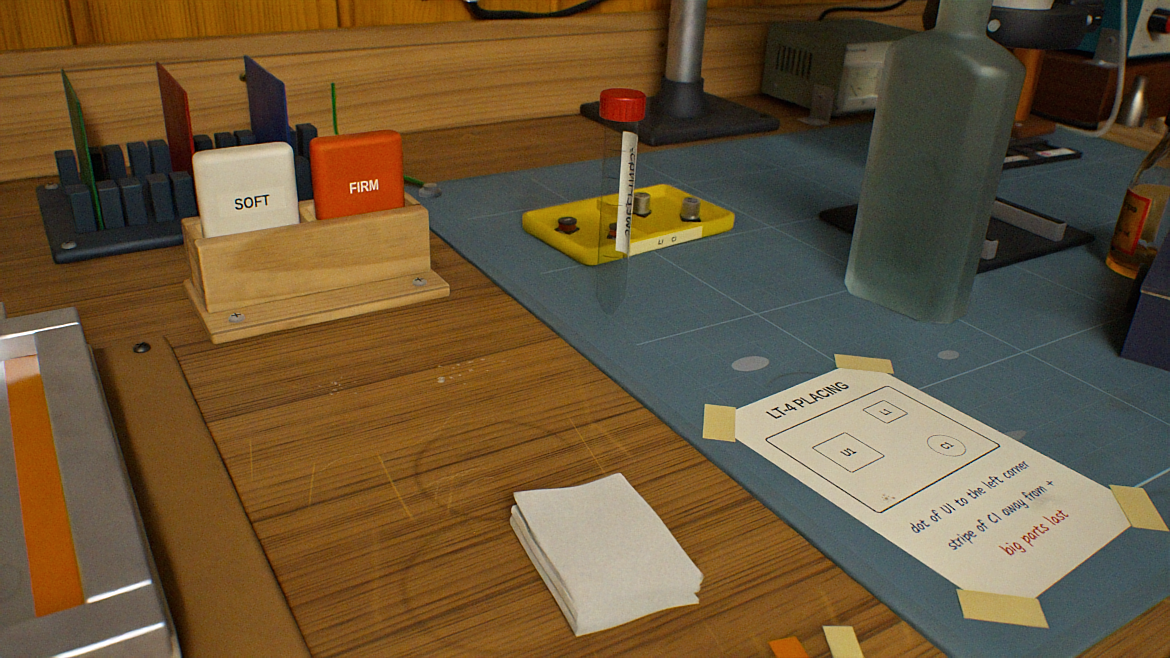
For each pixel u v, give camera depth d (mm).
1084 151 857
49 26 664
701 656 301
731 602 323
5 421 338
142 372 420
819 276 571
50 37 667
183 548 318
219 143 671
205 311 485
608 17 877
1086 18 557
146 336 475
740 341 490
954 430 421
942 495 377
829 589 331
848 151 818
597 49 885
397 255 524
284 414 416
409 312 511
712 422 418
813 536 352
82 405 330
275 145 483
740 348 483
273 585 305
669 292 541
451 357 469
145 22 696
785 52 941
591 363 469
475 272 562
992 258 588
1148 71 958
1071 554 347
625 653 301
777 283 559
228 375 444
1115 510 372
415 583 325
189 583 303
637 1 911
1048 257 616
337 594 319
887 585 330
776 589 330
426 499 367
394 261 524
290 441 398
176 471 356
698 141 837
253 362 456
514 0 844
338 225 498
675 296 536
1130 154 856
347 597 318
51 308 498
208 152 469
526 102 869
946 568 338
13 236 583
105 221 575
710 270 572
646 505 346
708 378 454
